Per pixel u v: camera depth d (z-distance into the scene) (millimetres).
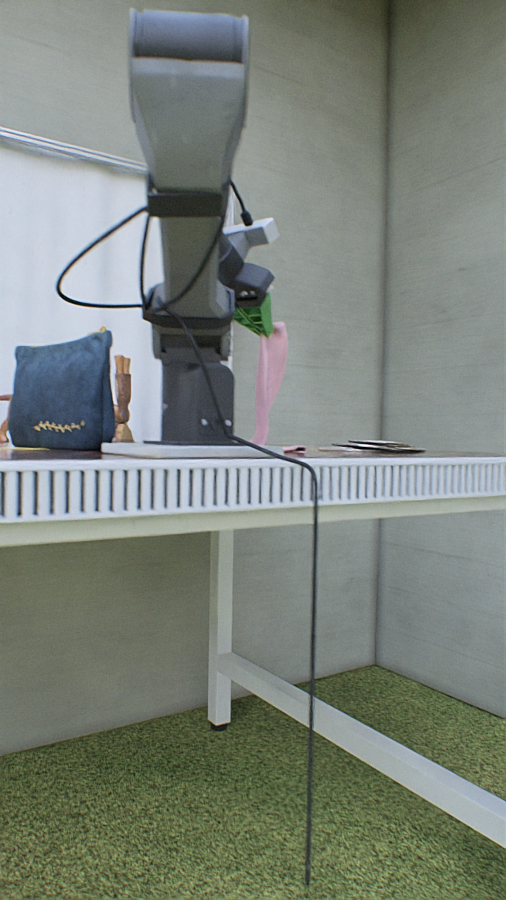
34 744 1718
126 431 1273
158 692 1914
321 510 723
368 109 2293
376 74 2309
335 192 2222
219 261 798
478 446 2026
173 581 1929
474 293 2038
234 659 1797
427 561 2195
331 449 1042
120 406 1256
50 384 877
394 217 2318
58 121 1699
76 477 532
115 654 1836
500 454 1017
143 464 563
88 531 580
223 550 1838
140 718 1885
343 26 2219
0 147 1548
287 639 2171
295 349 2150
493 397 1981
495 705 1974
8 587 1669
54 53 1687
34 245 1604
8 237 1566
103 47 1759
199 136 474
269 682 1634
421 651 2216
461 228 2078
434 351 2170
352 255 2273
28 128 1658
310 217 2166
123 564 1841
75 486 531
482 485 810
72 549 1758
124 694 1855
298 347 2156
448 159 2120
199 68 450
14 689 1685
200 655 1988
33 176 1596
